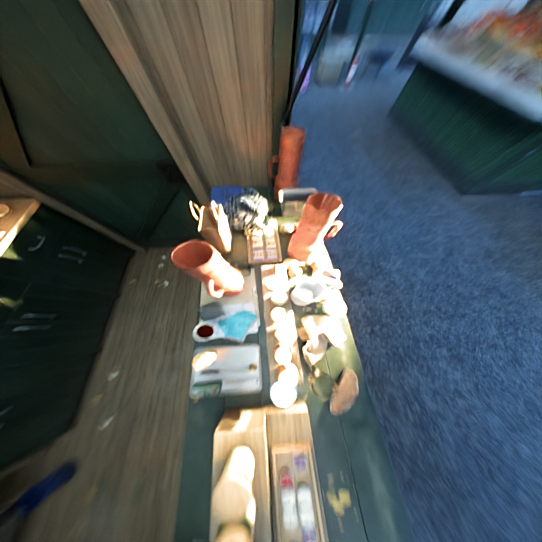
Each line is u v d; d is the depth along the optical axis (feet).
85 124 2.348
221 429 1.432
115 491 3.361
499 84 5.784
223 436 1.388
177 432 3.782
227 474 1.106
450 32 7.628
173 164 2.899
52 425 3.375
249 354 2.001
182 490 1.498
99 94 2.059
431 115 8.749
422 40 8.131
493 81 5.918
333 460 1.596
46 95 2.038
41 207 3.576
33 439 3.098
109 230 4.658
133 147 2.686
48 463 3.536
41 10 1.501
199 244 1.377
